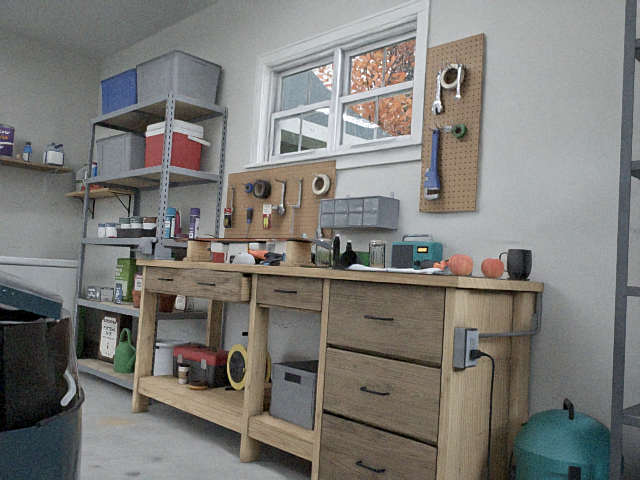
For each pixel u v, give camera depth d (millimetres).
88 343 5297
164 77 3879
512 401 2255
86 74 5518
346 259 2432
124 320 4391
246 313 3683
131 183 4604
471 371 2073
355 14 3213
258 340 2687
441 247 2608
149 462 2566
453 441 1924
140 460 2585
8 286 725
